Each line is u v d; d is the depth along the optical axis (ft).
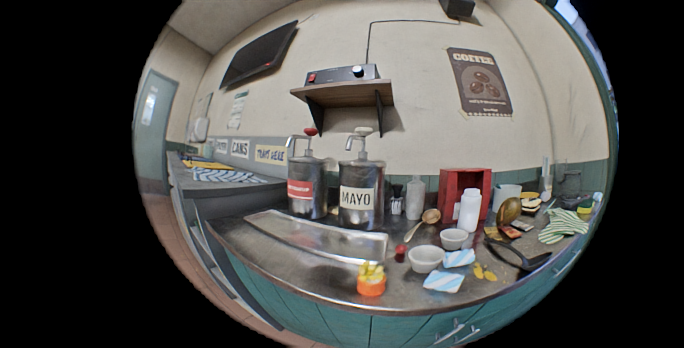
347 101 1.872
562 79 0.942
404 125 1.939
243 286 0.452
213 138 2.667
